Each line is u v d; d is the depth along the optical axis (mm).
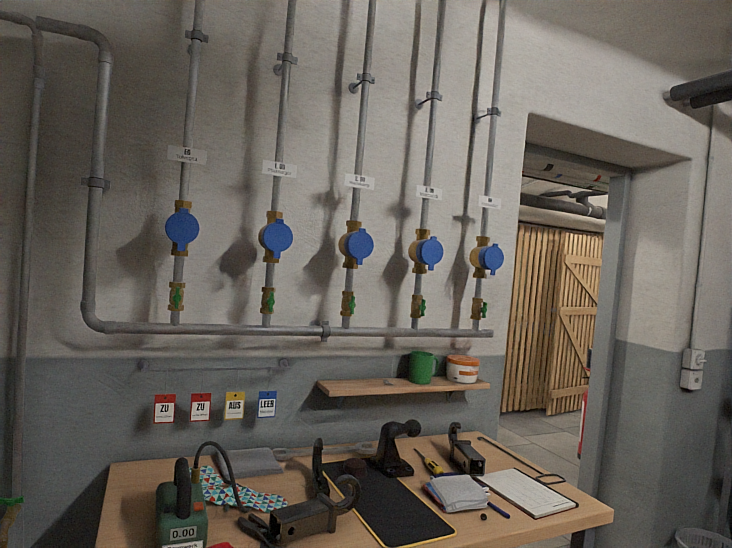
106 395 1167
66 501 1143
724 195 2177
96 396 1158
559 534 1064
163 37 1164
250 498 1040
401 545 924
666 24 1582
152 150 1174
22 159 1062
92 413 1156
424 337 1538
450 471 1292
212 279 1253
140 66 1148
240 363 1300
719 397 2273
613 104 1828
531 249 4690
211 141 1230
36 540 1120
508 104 1615
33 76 1059
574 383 4908
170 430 1235
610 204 2397
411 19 1442
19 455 1062
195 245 1230
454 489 1109
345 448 1366
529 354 4773
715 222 2159
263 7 1258
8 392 1078
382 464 1237
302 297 1361
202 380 1261
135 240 1172
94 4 1097
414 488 1177
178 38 1179
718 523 2162
